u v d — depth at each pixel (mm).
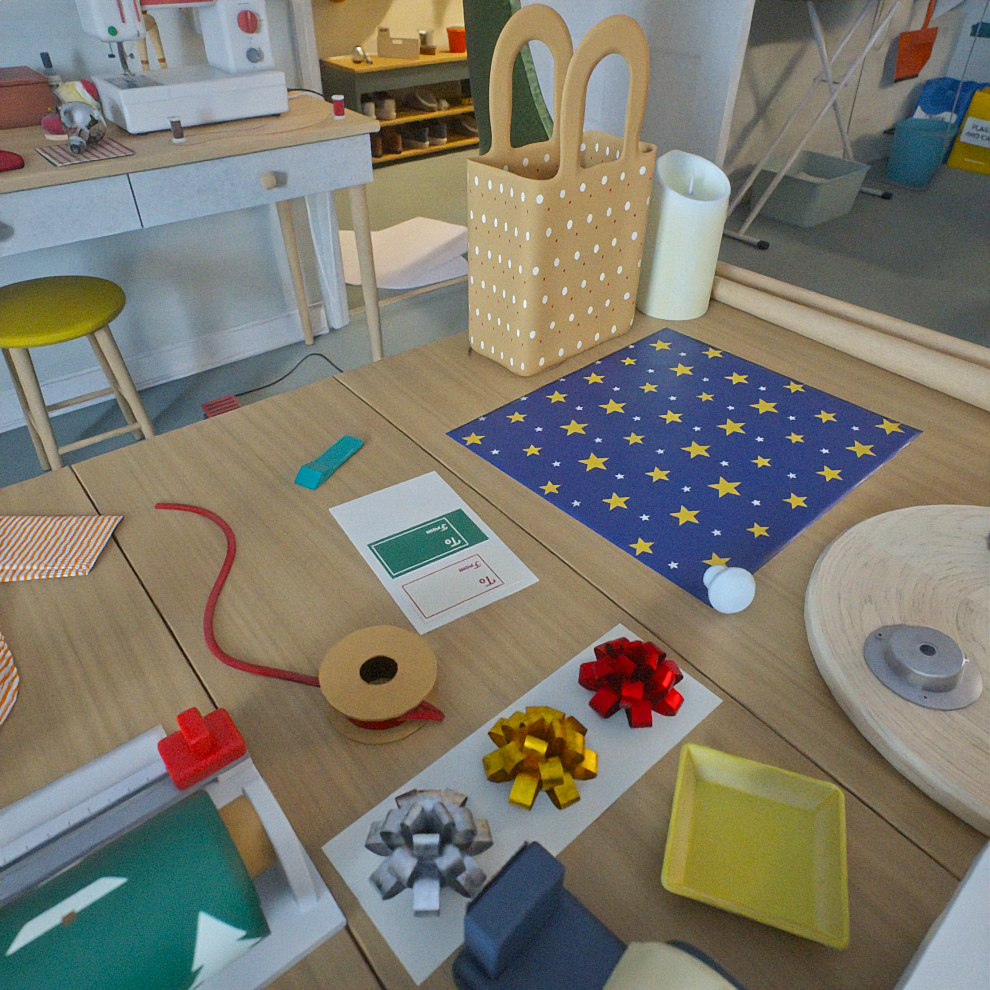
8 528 596
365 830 409
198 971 318
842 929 356
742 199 3561
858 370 812
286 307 2388
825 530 607
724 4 1905
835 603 511
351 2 3804
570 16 2289
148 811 401
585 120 2411
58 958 296
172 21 1830
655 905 381
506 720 434
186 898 316
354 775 436
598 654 495
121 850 328
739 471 668
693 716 467
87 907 308
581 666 479
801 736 458
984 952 295
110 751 447
